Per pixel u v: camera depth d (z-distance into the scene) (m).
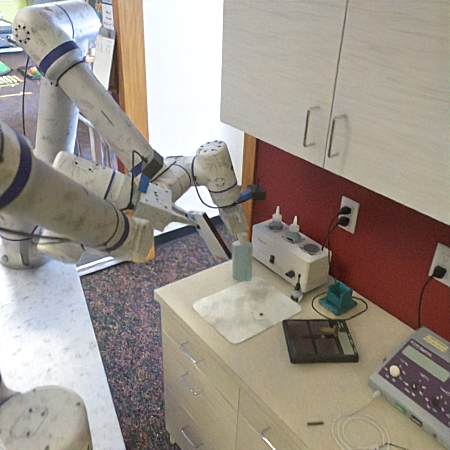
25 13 1.325
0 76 7.726
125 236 1.018
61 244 1.092
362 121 1.114
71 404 0.885
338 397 1.323
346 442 1.203
